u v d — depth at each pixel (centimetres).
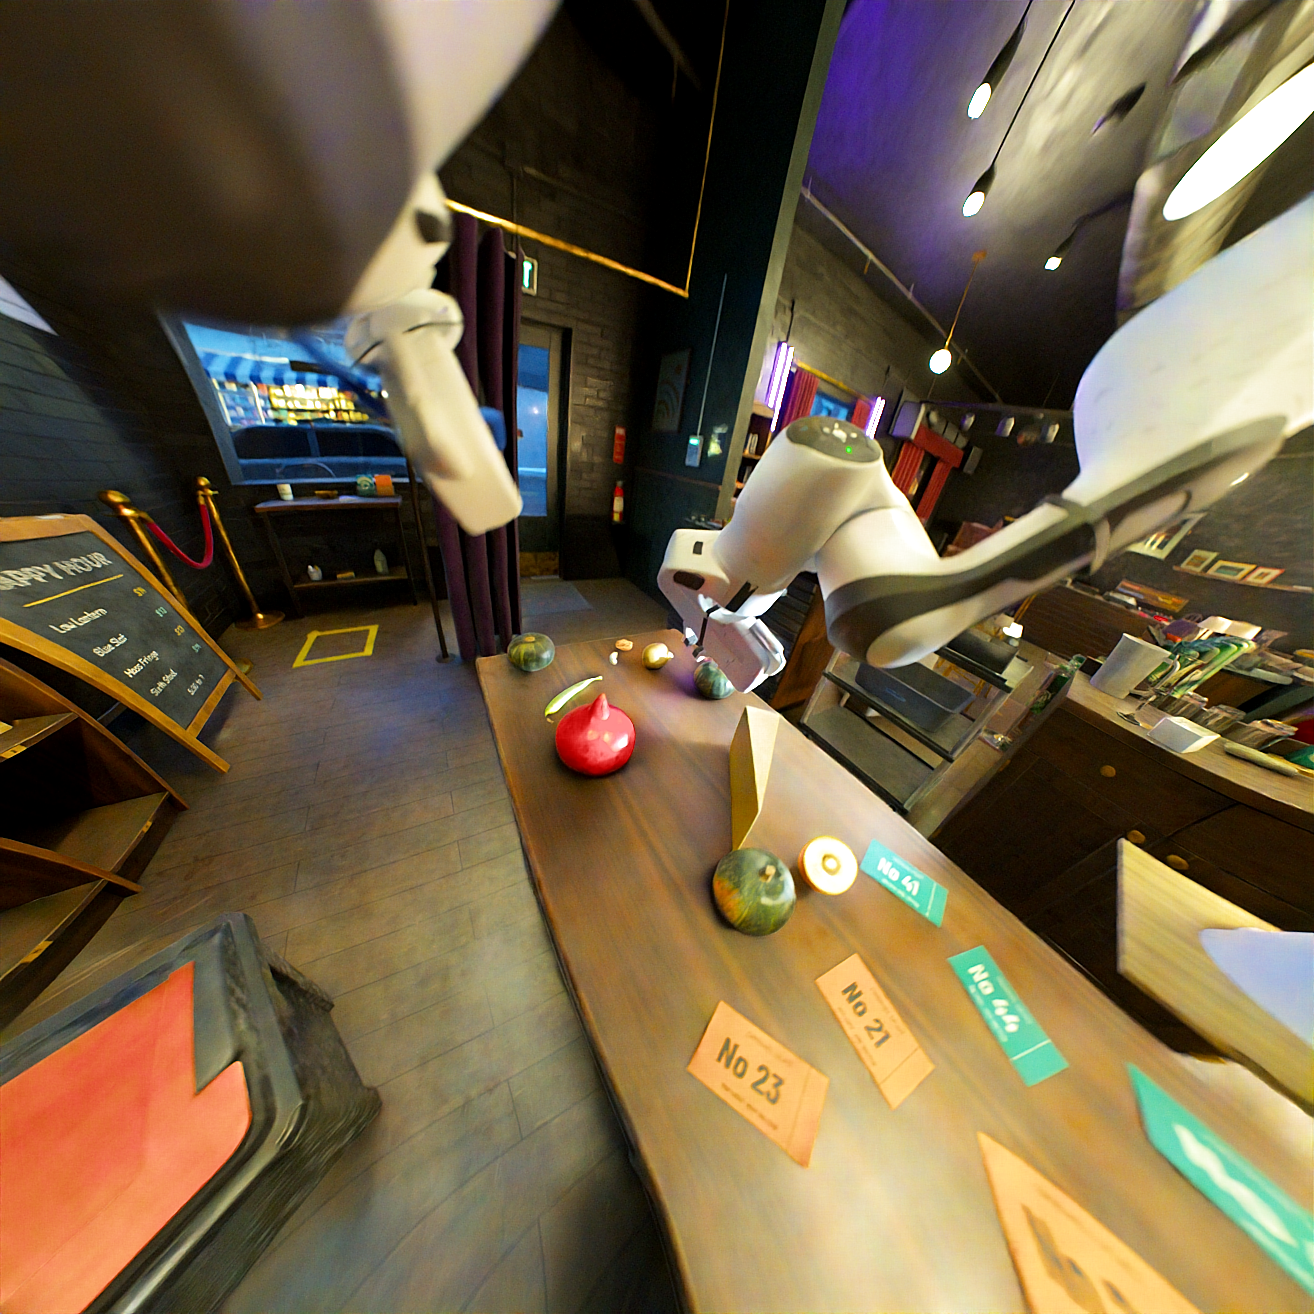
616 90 164.4
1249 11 111.3
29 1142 31.7
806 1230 14.4
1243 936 27.6
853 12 126.5
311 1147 42.4
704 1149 16.6
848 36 138.8
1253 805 60.1
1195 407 13.7
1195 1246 16.3
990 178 131.1
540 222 184.8
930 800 163.4
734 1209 14.7
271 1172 34.5
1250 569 359.3
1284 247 13.0
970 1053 21.1
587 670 58.0
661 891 30.1
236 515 186.9
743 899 26.3
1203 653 147.0
